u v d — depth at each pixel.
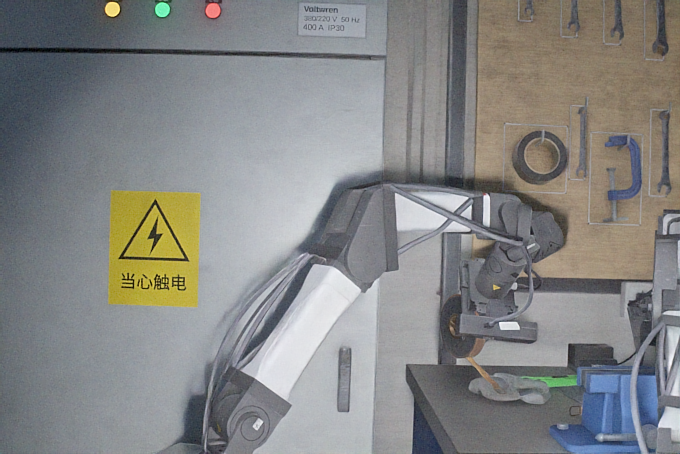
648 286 1.959
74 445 1.500
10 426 1.497
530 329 1.300
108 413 1.500
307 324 1.112
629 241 1.957
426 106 2.137
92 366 1.498
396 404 2.133
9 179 1.490
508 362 2.137
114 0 1.487
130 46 1.490
